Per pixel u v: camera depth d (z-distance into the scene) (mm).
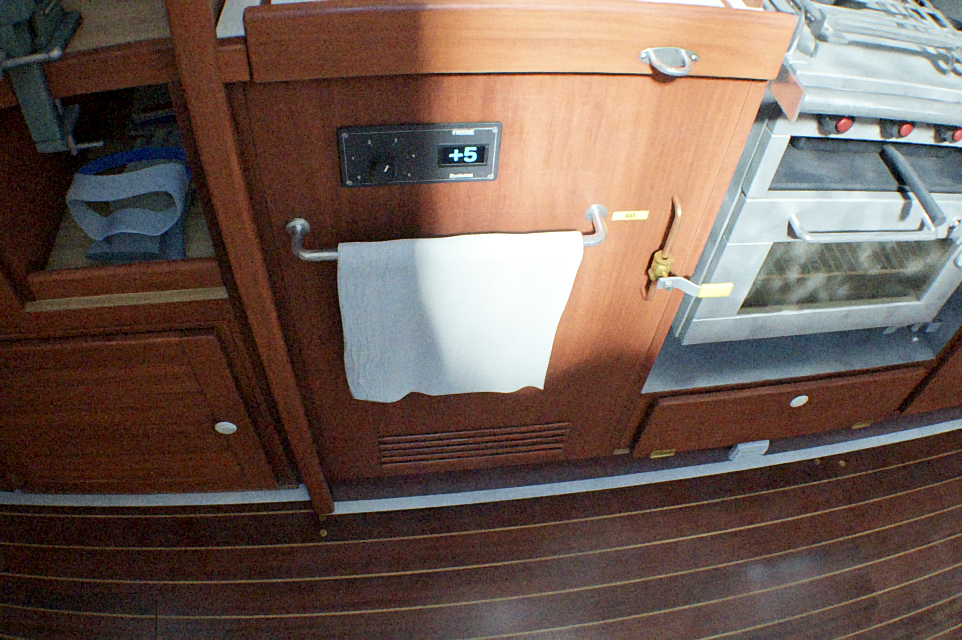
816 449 1360
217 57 510
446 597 1133
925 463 1350
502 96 606
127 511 1160
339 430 1017
